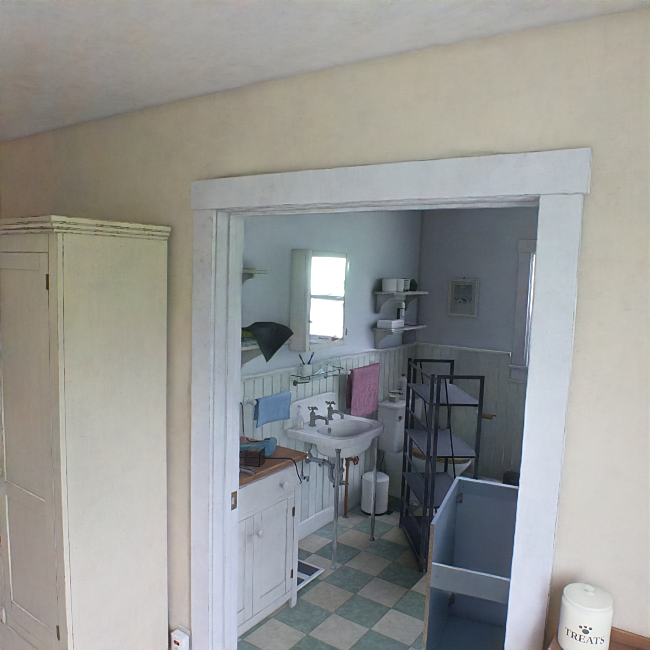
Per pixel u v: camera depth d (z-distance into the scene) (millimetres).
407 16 1268
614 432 1253
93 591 1888
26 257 1795
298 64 1602
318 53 1514
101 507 1892
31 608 1959
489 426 4676
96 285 1810
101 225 1786
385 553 3618
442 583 2253
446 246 4804
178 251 2034
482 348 4681
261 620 2868
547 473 1326
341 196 1600
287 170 1731
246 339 2665
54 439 1766
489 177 1357
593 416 1277
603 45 1212
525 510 1361
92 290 1800
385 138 1534
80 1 1229
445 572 2245
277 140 1746
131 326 1936
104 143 2249
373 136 1554
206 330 1951
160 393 2065
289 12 1269
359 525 4014
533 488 1347
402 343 4796
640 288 1206
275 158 1754
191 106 1952
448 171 1415
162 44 1476
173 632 2140
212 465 2002
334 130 1625
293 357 3560
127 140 2164
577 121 1255
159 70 1680
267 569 2795
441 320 4873
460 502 2785
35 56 1571
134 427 1981
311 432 3455
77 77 1754
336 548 3400
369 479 4175
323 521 3982
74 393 1777
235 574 2145
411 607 3026
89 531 1859
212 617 2061
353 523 4043
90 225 1762
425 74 1455
